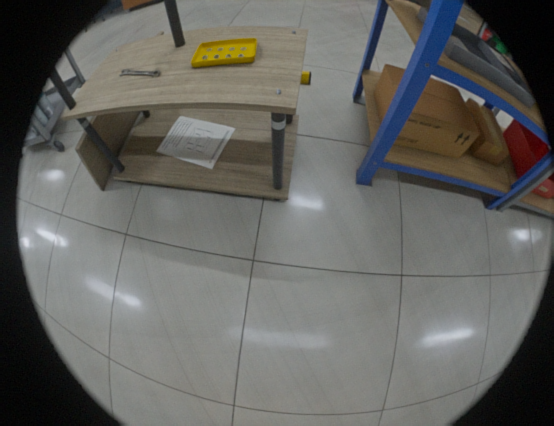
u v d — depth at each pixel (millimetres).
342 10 1256
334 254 634
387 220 675
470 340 524
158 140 688
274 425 445
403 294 594
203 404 459
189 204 674
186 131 699
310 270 617
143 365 485
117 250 608
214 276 601
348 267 622
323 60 955
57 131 808
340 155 752
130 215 653
